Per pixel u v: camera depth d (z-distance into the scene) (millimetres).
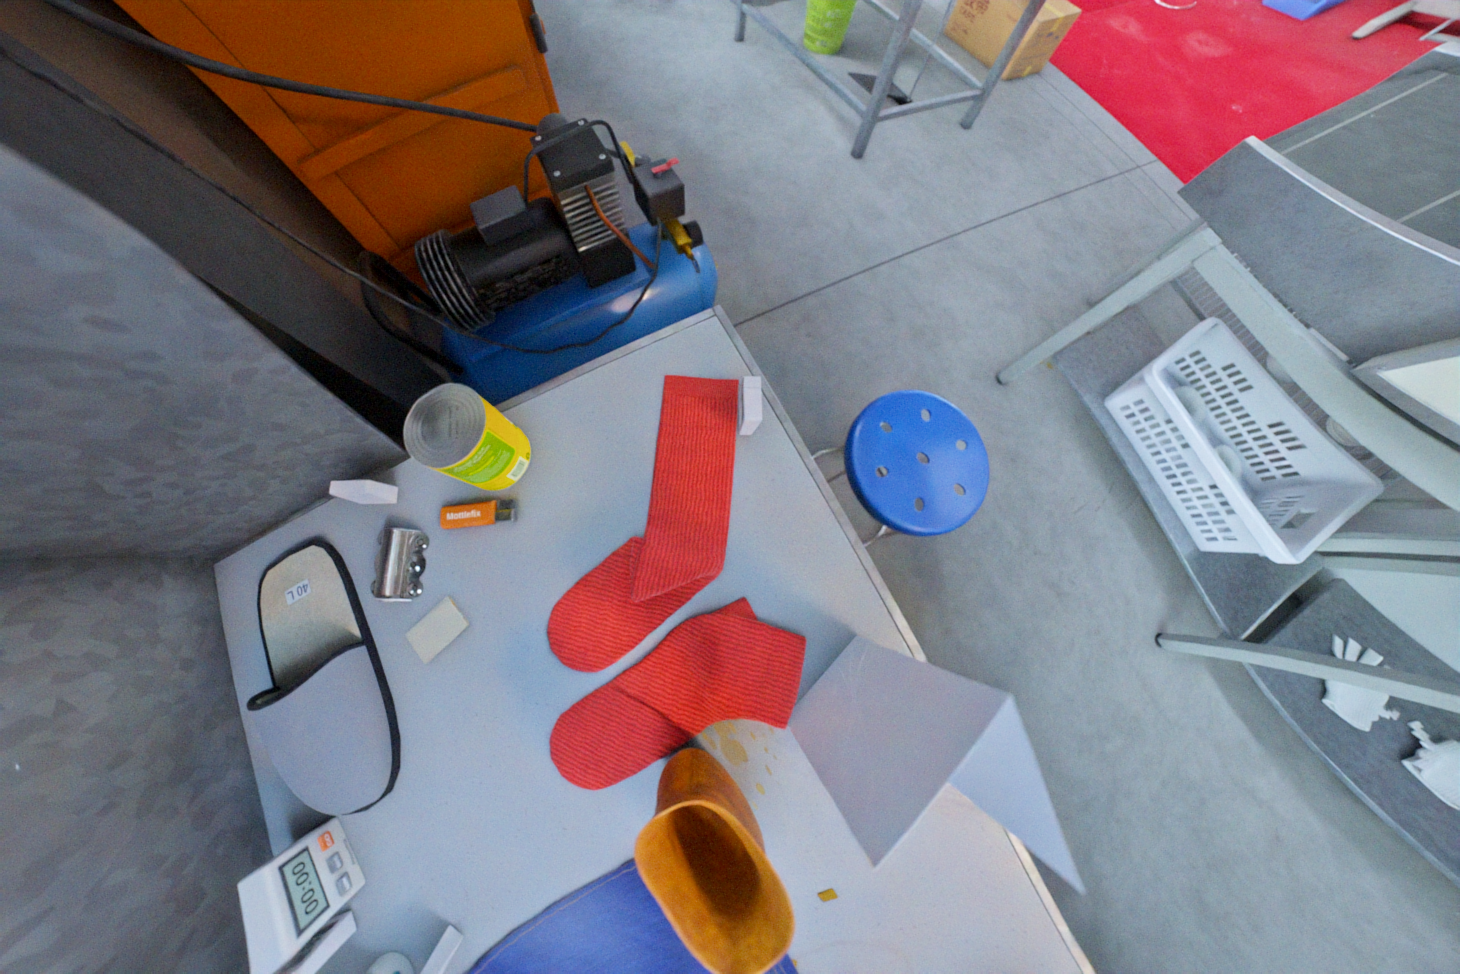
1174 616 1096
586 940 299
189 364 207
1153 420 950
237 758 323
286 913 248
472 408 334
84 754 248
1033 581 1135
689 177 1550
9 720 233
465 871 316
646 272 857
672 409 438
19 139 276
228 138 698
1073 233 1519
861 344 1346
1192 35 2060
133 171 337
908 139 1644
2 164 120
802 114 1673
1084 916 874
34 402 179
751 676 358
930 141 1645
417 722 353
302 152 741
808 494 418
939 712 210
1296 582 928
